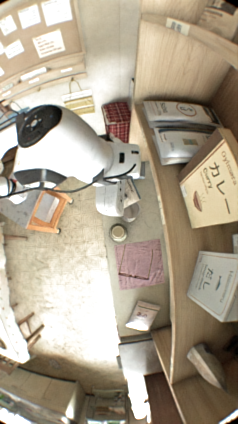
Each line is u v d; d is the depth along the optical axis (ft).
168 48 0.510
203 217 0.736
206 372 0.390
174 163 0.994
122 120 3.342
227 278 0.506
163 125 1.015
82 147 0.567
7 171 5.483
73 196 5.146
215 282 0.584
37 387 2.239
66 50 1.717
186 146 0.873
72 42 1.522
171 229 0.905
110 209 1.033
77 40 1.495
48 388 2.407
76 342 4.062
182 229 0.903
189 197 0.860
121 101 3.812
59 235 4.893
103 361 3.839
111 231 1.836
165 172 0.980
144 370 1.500
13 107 2.940
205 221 0.721
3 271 2.961
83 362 3.814
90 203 5.083
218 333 0.719
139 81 0.864
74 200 5.117
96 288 4.529
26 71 1.913
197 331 0.746
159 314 1.852
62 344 4.021
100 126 4.927
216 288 0.555
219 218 0.589
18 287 4.510
